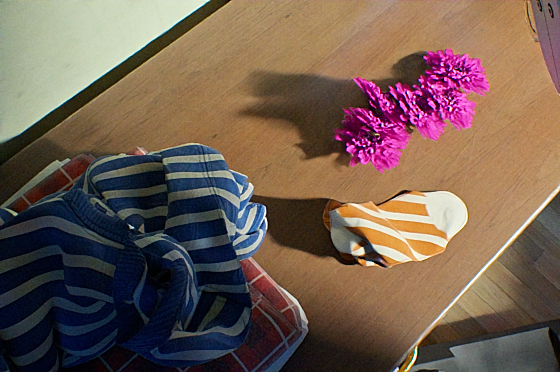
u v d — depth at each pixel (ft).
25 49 2.033
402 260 2.071
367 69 2.504
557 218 5.379
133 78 2.421
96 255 1.484
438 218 2.251
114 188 1.748
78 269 1.457
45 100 2.314
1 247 1.488
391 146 2.323
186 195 1.726
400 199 2.275
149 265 1.518
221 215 1.722
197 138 2.335
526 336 4.324
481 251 2.227
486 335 4.343
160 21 2.492
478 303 5.039
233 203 1.797
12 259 1.480
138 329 1.517
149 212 1.791
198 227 1.722
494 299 5.061
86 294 1.441
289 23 2.570
